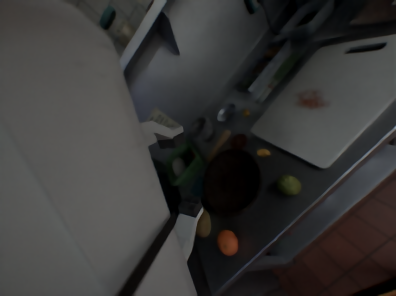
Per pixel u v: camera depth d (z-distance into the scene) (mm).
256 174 441
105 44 52
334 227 846
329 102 412
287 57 654
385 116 323
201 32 682
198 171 733
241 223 445
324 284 774
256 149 536
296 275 866
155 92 734
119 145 55
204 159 745
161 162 950
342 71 428
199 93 820
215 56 756
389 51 365
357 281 705
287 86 555
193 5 624
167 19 446
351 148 339
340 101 392
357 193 689
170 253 76
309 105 451
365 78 375
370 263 703
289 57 609
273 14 762
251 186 457
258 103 639
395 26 394
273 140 486
